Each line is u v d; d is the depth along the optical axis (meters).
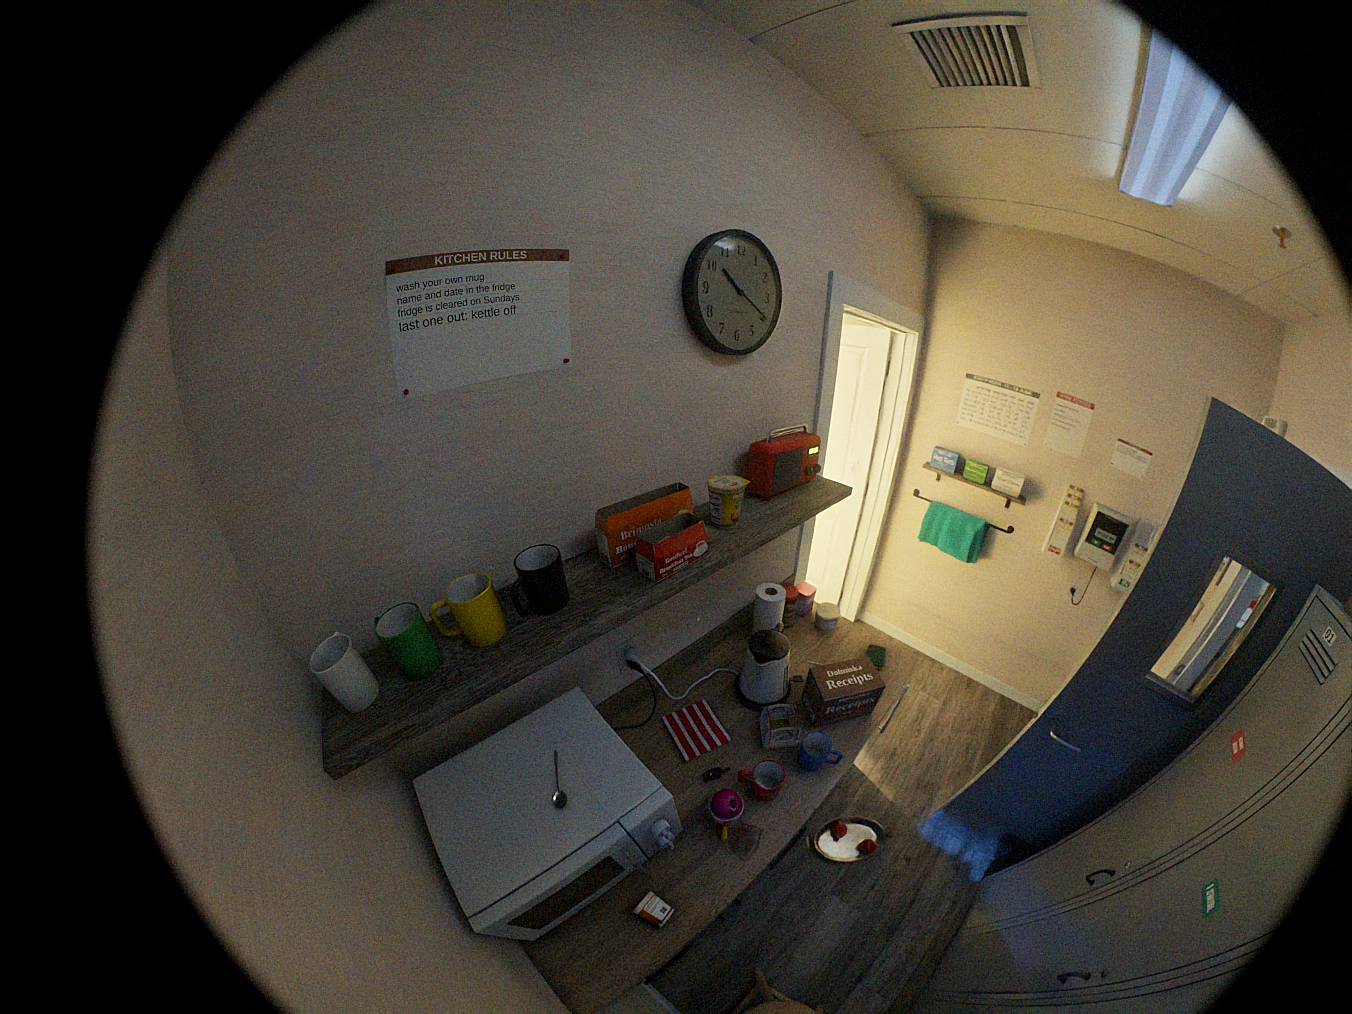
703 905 0.565
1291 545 0.234
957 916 0.949
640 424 0.724
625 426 0.699
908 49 0.300
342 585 0.368
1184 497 0.466
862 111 0.616
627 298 0.575
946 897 1.042
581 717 0.705
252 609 0.226
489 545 0.569
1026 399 1.467
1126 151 0.279
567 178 0.377
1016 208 0.934
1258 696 0.251
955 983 0.581
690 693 1.094
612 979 0.388
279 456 0.240
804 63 0.432
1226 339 0.572
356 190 0.166
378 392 0.336
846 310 1.178
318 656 0.297
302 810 0.164
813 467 1.084
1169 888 0.216
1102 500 1.339
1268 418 0.485
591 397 0.616
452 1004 0.131
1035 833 0.959
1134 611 0.621
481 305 0.398
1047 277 1.127
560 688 0.815
